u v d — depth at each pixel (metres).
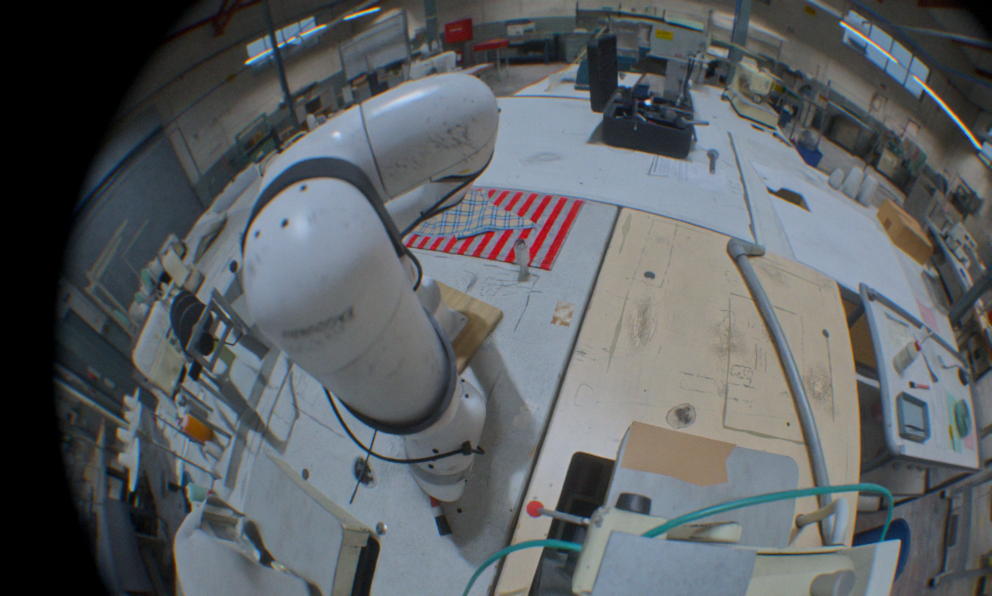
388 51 2.014
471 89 0.140
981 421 1.135
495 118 0.166
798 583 0.136
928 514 0.904
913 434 0.409
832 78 2.868
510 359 0.526
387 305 0.131
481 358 0.526
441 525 0.391
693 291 0.601
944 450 0.395
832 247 0.738
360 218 0.103
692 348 0.542
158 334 0.304
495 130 0.176
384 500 0.407
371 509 0.397
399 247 0.154
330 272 0.093
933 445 0.409
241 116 2.119
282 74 1.531
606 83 0.831
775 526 0.306
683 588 0.142
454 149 0.160
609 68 0.810
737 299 0.597
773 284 0.624
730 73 1.568
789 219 0.776
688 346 0.544
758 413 0.487
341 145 0.114
